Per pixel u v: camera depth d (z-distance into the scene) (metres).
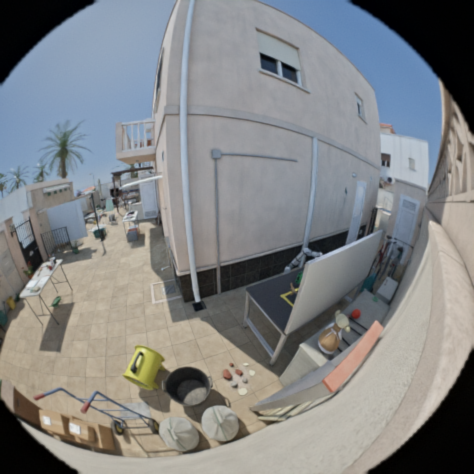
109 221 7.434
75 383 0.982
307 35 1.318
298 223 3.064
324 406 0.282
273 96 1.895
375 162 3.887
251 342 1.946
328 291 1.287
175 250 2.292
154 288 2.971
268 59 1.691
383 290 1.726
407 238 2.876
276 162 2.373
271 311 1.544
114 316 2.225
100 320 2.088
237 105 1.797
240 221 2.513
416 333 0.102
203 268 2.519
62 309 2.071
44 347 1.202
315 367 0.915
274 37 1.353
